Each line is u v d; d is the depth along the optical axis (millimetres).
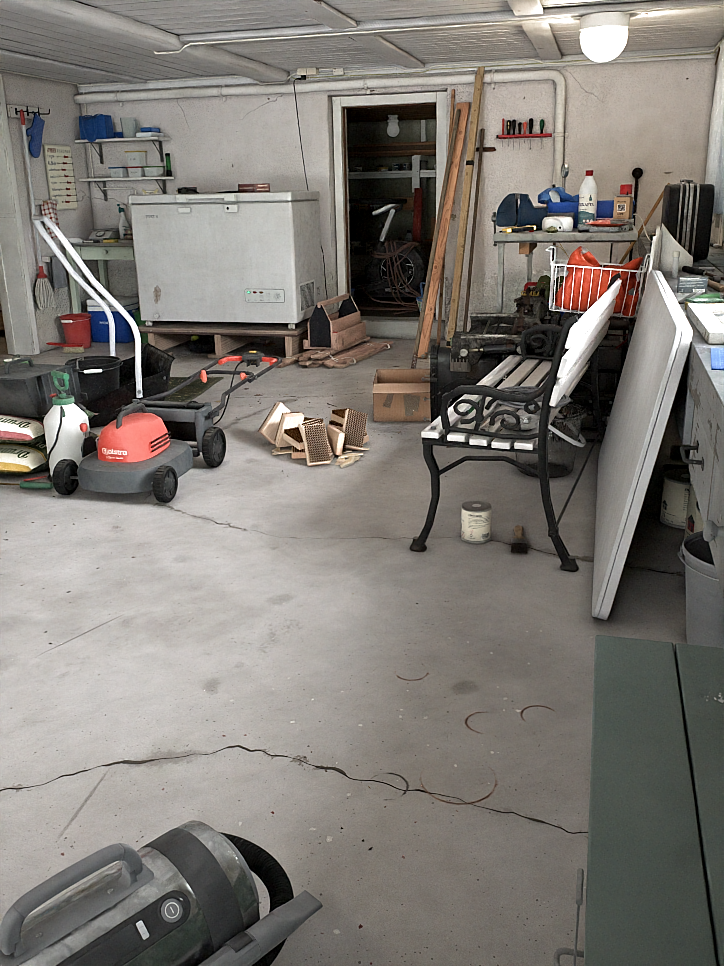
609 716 1010
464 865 1528
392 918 1421
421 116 8210
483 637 2290
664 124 5788
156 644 2293
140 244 6064
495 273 6365
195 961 1142
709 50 5563
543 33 4760
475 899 1455
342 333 5932
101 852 1122
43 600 2556
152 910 1131
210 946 1158
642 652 1145
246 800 1702
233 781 1757
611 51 4202
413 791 1717
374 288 7532
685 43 5398
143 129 6519
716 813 853
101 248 6558
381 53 5358
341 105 6383
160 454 3450
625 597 2492
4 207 6096
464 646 2248
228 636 2326
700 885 767
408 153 8328
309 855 1559
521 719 1938
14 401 3617
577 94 5867
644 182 5925
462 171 6207
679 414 2370
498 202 6210
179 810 1679
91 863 1104
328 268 6675
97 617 2446
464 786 1728
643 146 5860
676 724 993
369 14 4249
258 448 3989
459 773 1766
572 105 5895
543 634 2298
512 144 6067
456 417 2845
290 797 1708
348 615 2424
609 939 714
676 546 2827
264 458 3842
